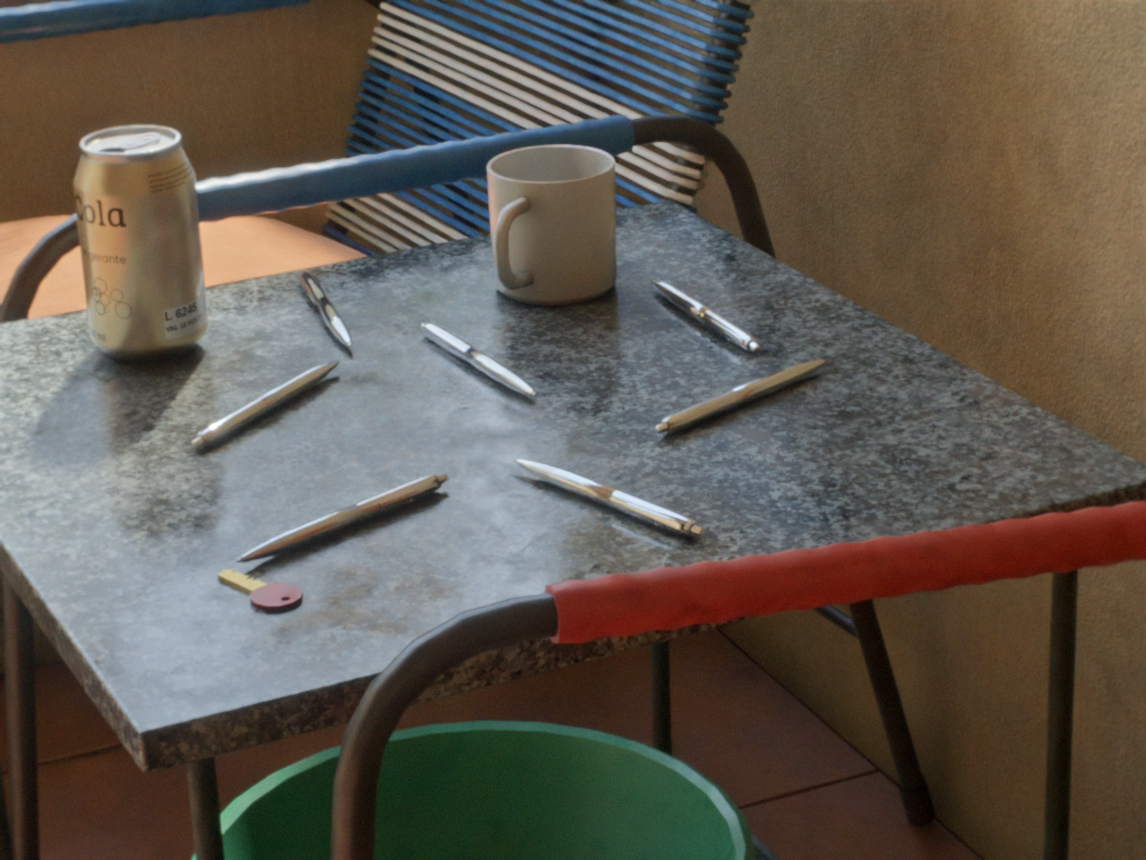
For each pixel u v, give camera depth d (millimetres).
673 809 1642
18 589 1308
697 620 1158
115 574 1287
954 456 1379
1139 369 1772
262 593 1257
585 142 1798
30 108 2263
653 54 1918
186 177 1513
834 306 1585
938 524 1305
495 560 1286
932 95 1944
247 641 1218
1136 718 1854
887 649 2166
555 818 1692
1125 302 1772
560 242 1585
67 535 1330
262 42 2326
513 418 1446
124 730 1165
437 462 1396
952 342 1983
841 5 2039
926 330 2014
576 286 1598
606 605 1142
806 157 2135
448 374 1508
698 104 1871
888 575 1175
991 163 1889
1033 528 1197
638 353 1527
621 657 2413
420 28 2381
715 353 1523
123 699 1172
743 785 2201
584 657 1229
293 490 1370
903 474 1360
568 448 1406
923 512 1318
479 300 1616
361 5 2352
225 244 1980
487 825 1700
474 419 1447
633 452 1398
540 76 2046
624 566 1275
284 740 2297
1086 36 1756
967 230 1935
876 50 2004
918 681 2129
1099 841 1928
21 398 1499
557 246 1586
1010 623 1983
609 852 1675
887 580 1175
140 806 2206
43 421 1467
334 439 1429
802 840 2120
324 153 2383
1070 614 1385
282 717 1171
